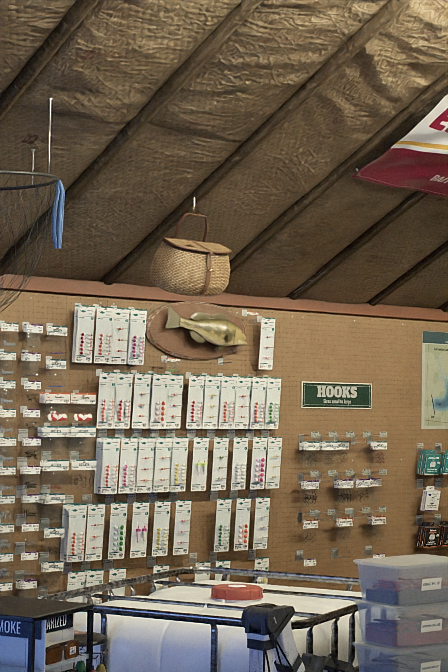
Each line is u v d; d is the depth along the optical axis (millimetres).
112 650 4896
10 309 6392
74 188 5863
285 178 6290
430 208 6984
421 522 8057
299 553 7461
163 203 6184
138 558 6806
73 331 6558
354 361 7754
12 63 4993
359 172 6362
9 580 6356
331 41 5432
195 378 6965
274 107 5739
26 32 4858
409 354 8031
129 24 4966
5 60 4963
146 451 6754
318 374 7582
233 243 6722
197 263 6072
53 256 6359
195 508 7033
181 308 6980
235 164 6029
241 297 7248
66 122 5432
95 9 4862
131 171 5885
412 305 8051
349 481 7591
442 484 8178
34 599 3362
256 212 6503
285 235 6778
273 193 6384
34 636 3091
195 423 6978
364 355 7804
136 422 6747
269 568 7329
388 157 6284
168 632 4834
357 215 6812
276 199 6445
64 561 6499
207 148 5884
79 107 5324
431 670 4303
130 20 4949
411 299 7963
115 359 6690
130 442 6693
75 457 6591
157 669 4812
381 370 7891
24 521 6410
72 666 3321
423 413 8089
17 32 4842
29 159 5591
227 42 5254
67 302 6586
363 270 7393
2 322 6274
